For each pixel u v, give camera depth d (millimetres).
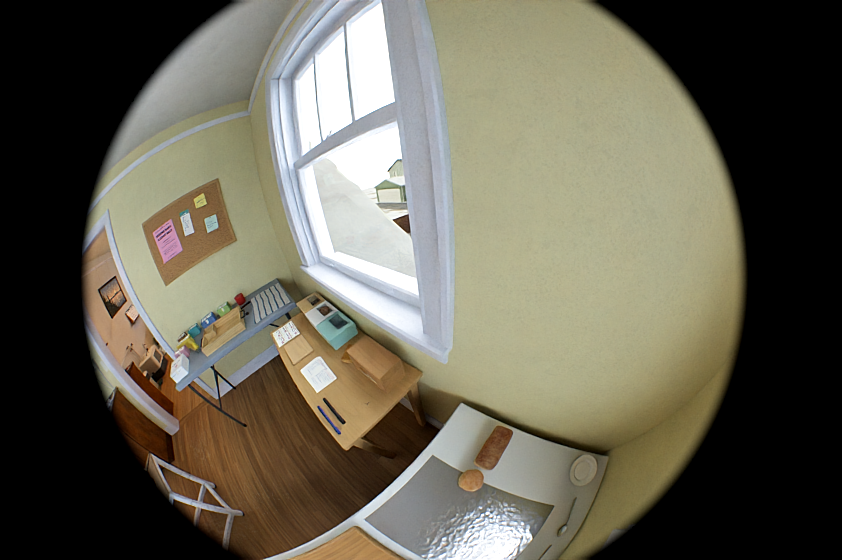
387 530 173
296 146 658
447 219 272
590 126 99
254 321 953
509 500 213
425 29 103
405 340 574
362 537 140
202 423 662
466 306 360
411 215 320
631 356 154
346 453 840
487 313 333
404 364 674
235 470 453
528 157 171
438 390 666
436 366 566
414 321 526
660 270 98
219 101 436
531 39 63
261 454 682
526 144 163
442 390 643
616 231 135
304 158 596
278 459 694
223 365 1089
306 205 783
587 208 152
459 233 292
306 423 1004
